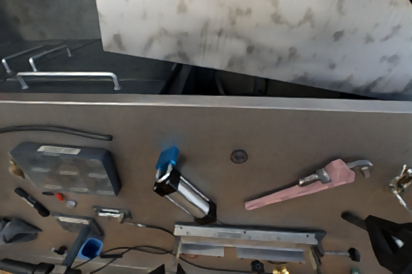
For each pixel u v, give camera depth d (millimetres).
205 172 424
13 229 648
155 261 804
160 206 529
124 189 495
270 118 325
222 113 328
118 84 466
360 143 339
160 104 330
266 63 366
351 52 339
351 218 467
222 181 438
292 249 574
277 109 313
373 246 207
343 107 308
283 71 372
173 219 567
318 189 398
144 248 727
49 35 1133
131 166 436
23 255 923
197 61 376
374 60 343
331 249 596
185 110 331
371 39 324
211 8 319
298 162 381
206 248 617
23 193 545
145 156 411
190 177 440
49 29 1112
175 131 361
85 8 1028
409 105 309
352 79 368
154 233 638
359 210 459
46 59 715
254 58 362
